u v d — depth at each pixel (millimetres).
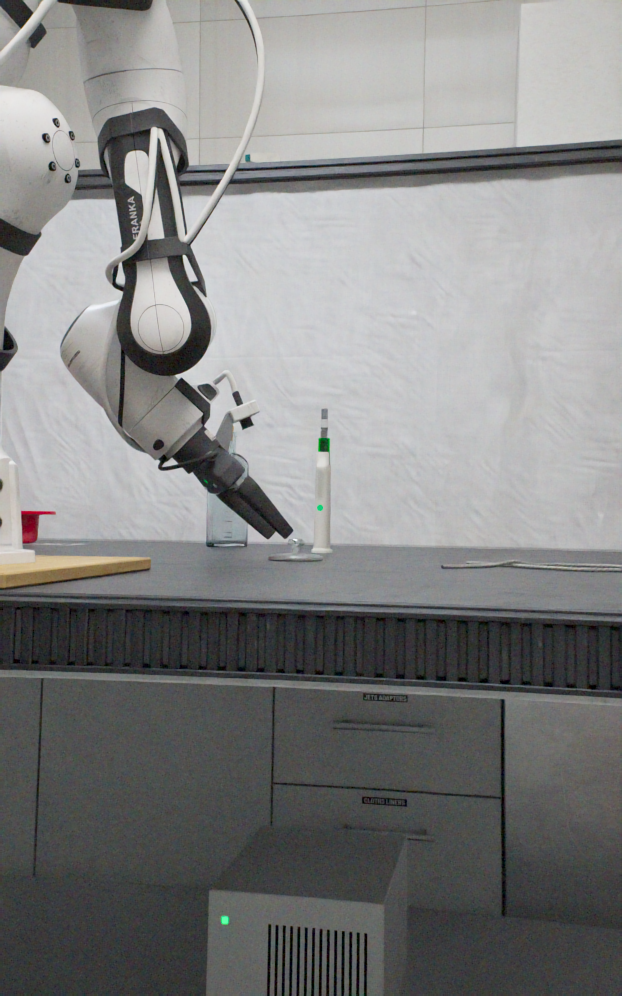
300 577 915
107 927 1792
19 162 831
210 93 2816
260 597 683
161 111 1095
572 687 612
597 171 1921
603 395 1906
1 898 1927
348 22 2759
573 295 1920
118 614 664
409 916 1850
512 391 1937
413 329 1980
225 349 2051
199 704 2152
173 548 1665
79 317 1186
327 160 1984
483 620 619
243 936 1420
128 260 1092
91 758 2187
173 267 1098
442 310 1966
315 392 2013
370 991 1385
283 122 2780
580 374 1913
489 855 2046
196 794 2147
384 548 1834
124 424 1216
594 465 1903
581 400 1911
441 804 2064
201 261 2063
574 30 2348
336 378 2002
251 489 1188
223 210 2061
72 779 2192
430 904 2062
